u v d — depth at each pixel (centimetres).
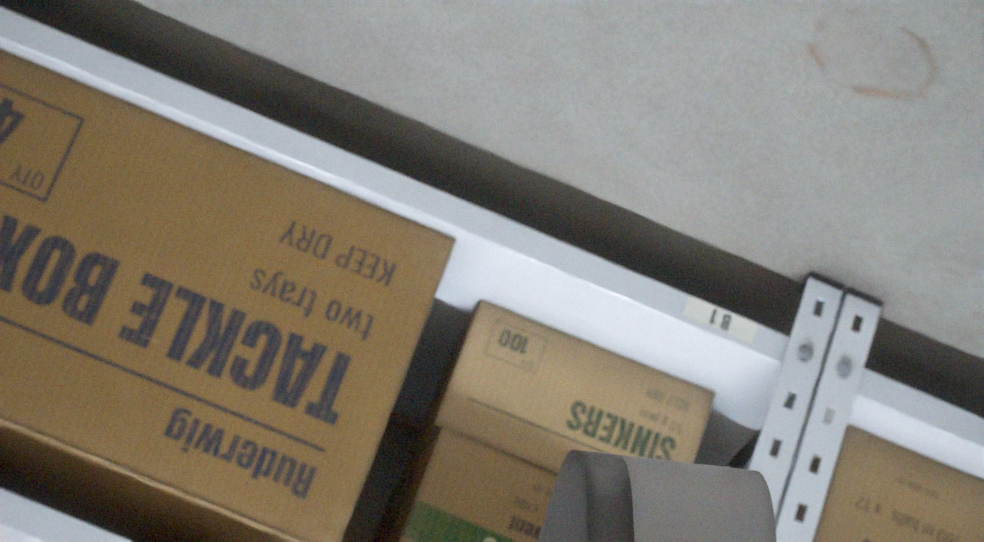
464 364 262.4
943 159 239.1
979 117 232.1
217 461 242.6
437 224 255.9
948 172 240.6
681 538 9.6
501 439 260.1
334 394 247.7
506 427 260.7
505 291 263.0
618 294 256.8
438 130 261.8
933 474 263.6
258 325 248.6
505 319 265.2
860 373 259.1
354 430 246.8
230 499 241.6
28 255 246.0
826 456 254.9
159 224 250.2
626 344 264.4
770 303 270.0
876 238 253.6
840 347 259.7
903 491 262.2
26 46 252.2
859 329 268.8
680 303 258.0
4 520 234.4
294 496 243.1
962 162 238.6
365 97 260.8
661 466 9.9
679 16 233.3
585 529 9.6
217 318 247.9
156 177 252.0
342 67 257.5
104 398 242.4
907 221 249.5
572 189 263.3
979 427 260.4
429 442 262.9
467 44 247.4
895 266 256.7
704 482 9.8
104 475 242.6
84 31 266.9
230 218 252.1
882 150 240.9
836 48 230.1
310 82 261.7
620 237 268.2
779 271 264.2
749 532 9.7
